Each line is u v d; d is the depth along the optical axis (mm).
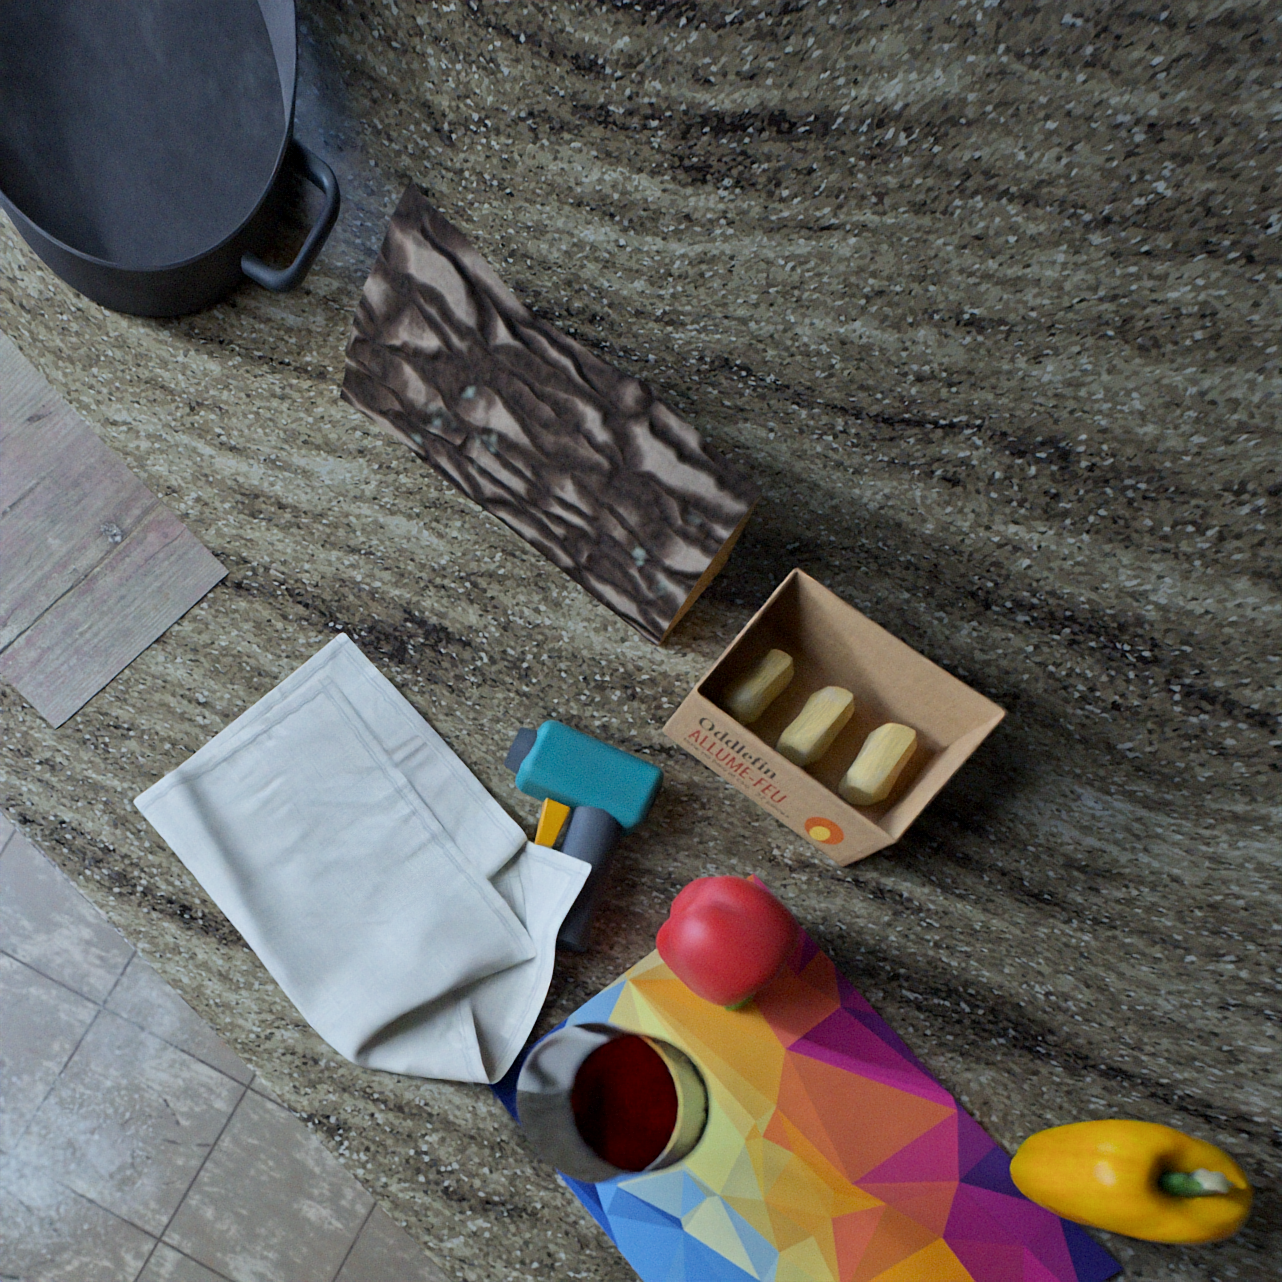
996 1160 591
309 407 654
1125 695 629
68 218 660
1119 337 653
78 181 663
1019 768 625
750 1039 600
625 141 672
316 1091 599
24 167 663
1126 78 667
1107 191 662
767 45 674
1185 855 617
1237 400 648
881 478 648
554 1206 591
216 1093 1491
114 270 619
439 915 597
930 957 610
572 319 661
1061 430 649
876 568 641
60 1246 1463
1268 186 659
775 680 598
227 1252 1462
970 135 667
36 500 645
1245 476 643
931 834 620
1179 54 666
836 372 655
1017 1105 599
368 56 676
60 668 631
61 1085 1492
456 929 594
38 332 658
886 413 652
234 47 671
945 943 611
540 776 587
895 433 651
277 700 629
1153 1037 604
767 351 658
